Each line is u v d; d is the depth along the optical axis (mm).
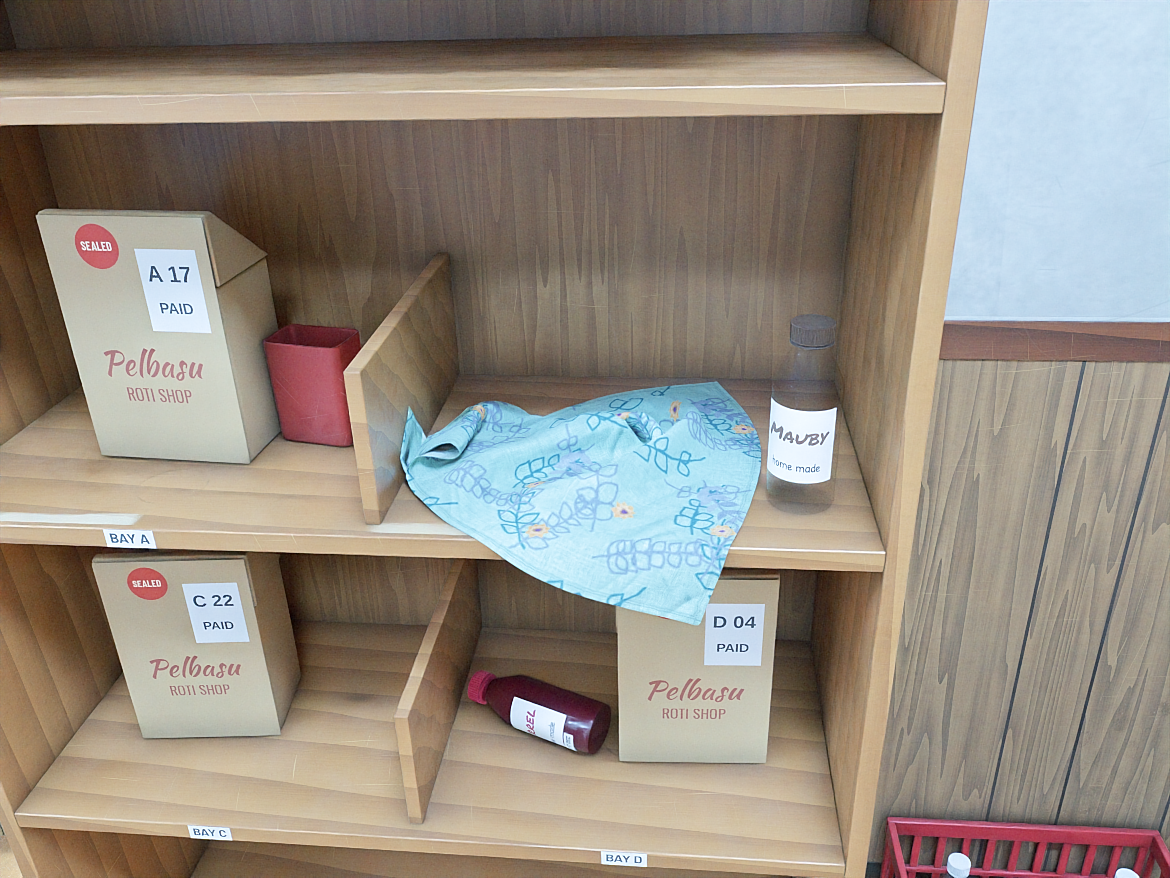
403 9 1107
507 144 1162
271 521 989
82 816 1184
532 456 1050
